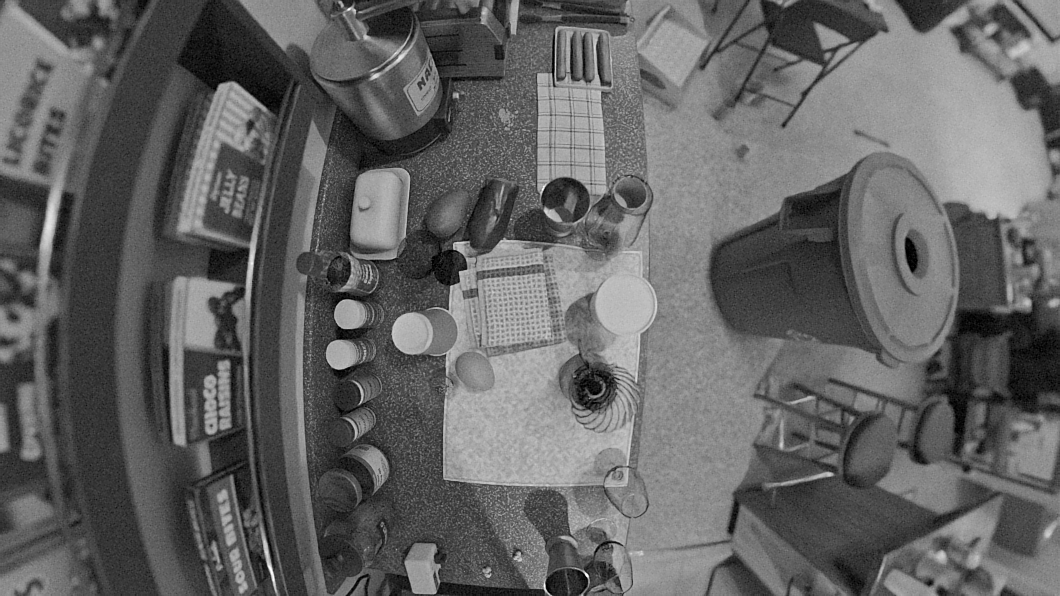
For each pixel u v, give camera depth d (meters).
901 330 0.634
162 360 0.194
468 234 0.557
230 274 0.283
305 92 0.280
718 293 1.443
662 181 1.521
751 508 1.272
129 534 0.109
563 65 0.579
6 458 0.057
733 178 1.523
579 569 0.459
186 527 0.222
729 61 1.557
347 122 0.525
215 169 0.212
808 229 0.780
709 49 1.561
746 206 1.516
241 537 0.229
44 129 0.072
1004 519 0.999
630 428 0.571
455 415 0.573
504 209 0.544
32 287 0.079
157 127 0.191
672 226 1.511
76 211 0.092
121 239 0.123
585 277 0.583
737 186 1.521
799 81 1.555
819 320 0.863
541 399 0.574
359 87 0.372
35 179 0.073
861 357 1.478
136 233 0.191
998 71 1.472
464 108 0.603
